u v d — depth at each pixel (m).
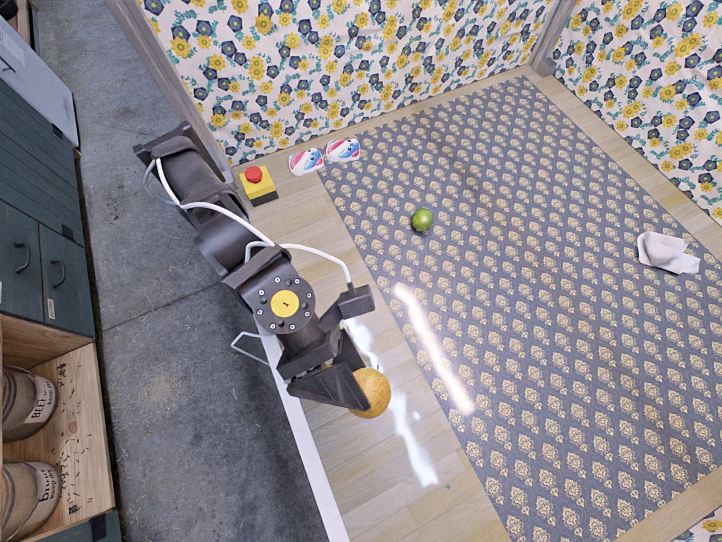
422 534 0.530
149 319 1.535
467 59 0.905
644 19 0.741
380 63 0.796
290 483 1.252
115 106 2.156
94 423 1.258
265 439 1.316
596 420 0.596
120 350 1.475
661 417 0.596
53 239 1.402
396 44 0.772
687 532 0.522
